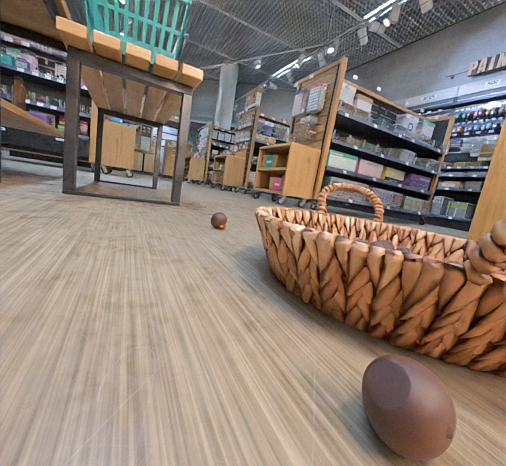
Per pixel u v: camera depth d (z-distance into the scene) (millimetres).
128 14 724
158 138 1547
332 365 166
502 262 135
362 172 2566
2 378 118
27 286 201
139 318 183
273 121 4208
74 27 616
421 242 473
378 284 185
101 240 353
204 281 269
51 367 128
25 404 107
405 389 107
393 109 2899
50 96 2529
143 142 6468
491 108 3677
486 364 181
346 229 525
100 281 230
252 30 5370
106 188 1127
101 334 159
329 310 232
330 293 219
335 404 134
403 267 165
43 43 1278
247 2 4584
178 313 198
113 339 156
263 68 7025
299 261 237
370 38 5065
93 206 614
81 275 236
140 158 7762
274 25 5144
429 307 173
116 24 721
